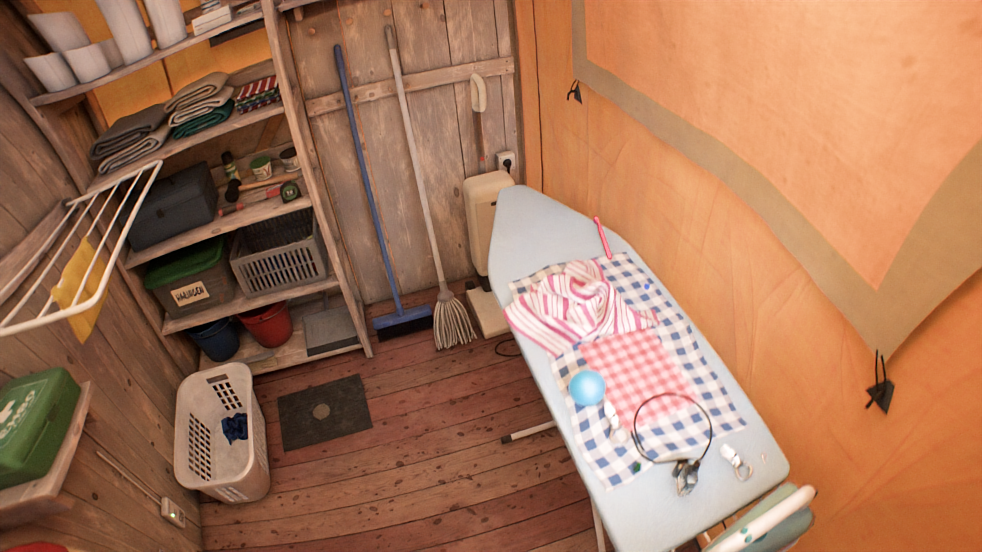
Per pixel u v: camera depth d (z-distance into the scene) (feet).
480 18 5.632
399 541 5.082
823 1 1.640
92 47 3.475
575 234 4.226
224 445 6.123
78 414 2.783
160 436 5.016
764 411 3.171
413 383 6.812
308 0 4.312
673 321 3.383
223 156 5.581
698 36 2.692
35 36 3.808
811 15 1.729
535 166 7.047
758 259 2.954
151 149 4.433
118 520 3.452
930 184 1.430
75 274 2.807
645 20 3.241
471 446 5.999
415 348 7.288
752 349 3.212
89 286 3.016
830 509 2.393
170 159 5.520
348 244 7.236
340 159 6.350
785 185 2.420
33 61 3.344
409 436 6.175
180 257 5.728
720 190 3.189
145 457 4.423
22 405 2.510
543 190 7.009
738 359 3.420
